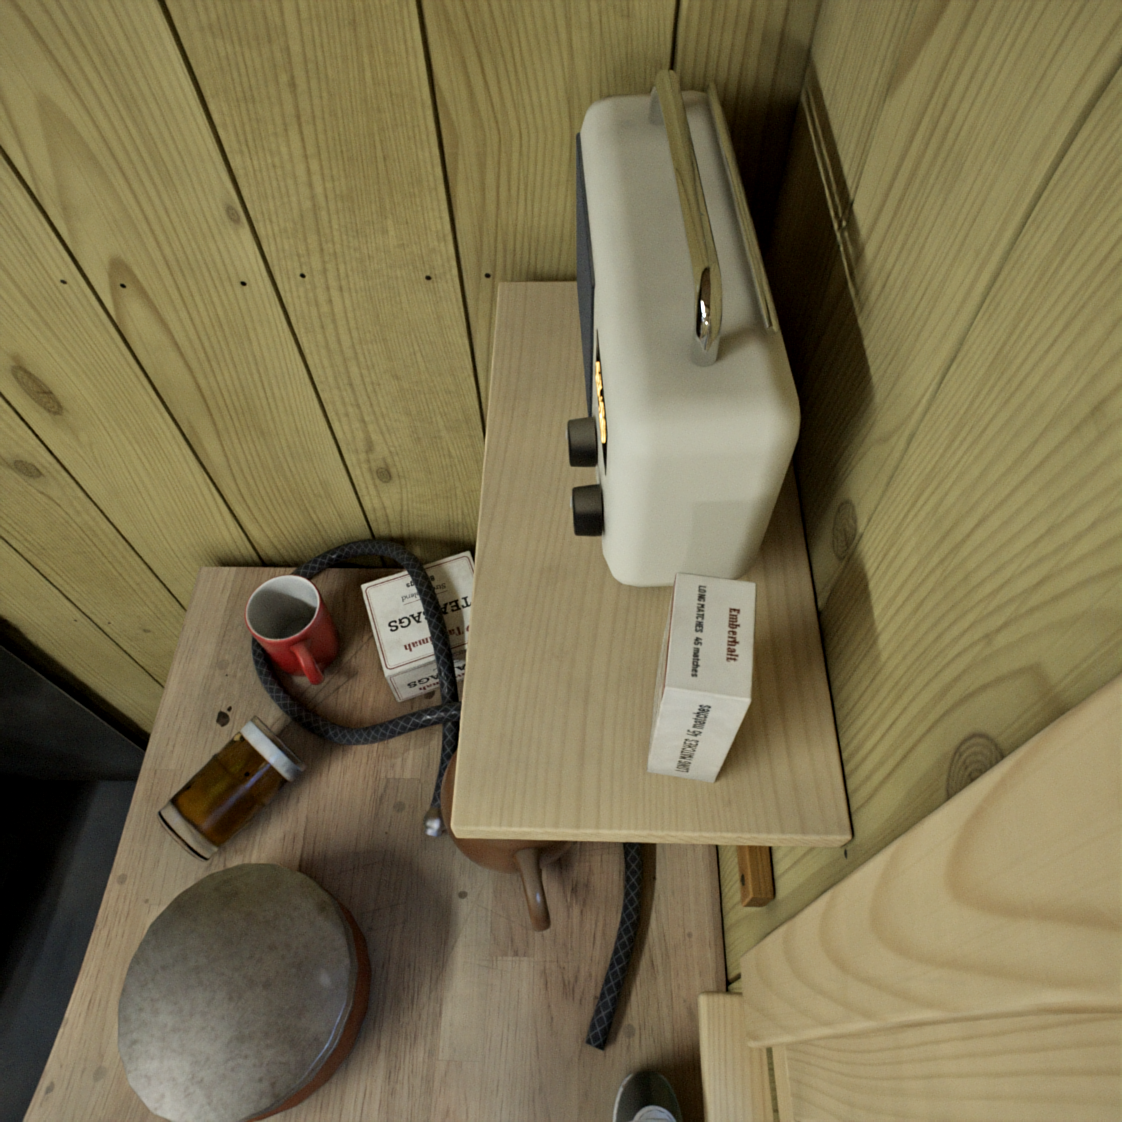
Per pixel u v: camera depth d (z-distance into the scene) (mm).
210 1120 646
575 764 431
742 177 576
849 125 426
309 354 733
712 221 414
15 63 535
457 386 760
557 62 515
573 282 623
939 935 279
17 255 655
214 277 665
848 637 421
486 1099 719
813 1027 429
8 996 1591
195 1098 654
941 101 317
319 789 866
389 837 838
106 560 1049
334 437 832
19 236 640
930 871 286
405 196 598
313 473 880
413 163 576
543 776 429
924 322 330
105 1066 747
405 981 770
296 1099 695
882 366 376
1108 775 191
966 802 260
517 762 433
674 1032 740
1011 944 233
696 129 454
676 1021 744
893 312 363
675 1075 723
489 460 538
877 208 384
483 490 526
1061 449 234
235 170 585
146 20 507
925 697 326
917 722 333
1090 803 197
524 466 534
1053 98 245
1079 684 225
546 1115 712
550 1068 729
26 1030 1561
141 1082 662
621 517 407
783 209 568
